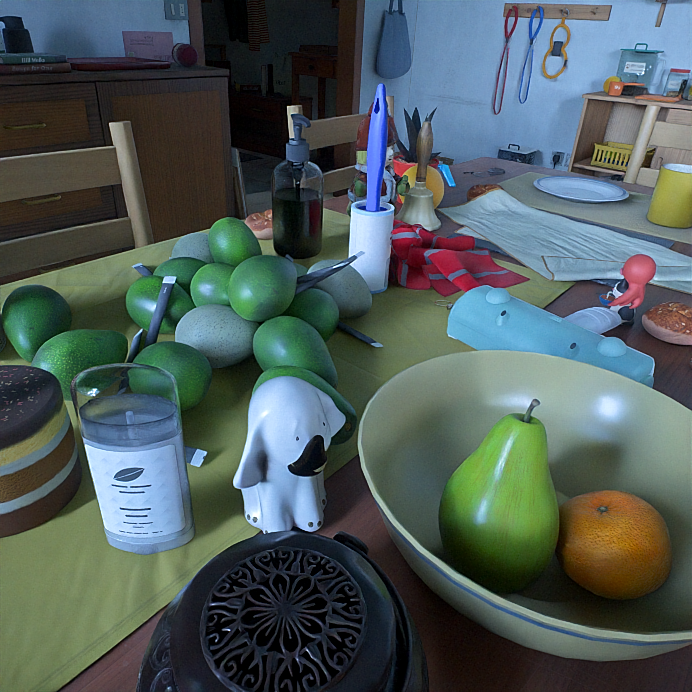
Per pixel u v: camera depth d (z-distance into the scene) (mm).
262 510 348
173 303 534
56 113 1736
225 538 350
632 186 1224
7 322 498
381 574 253
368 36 3324
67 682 272
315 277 521
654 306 628
